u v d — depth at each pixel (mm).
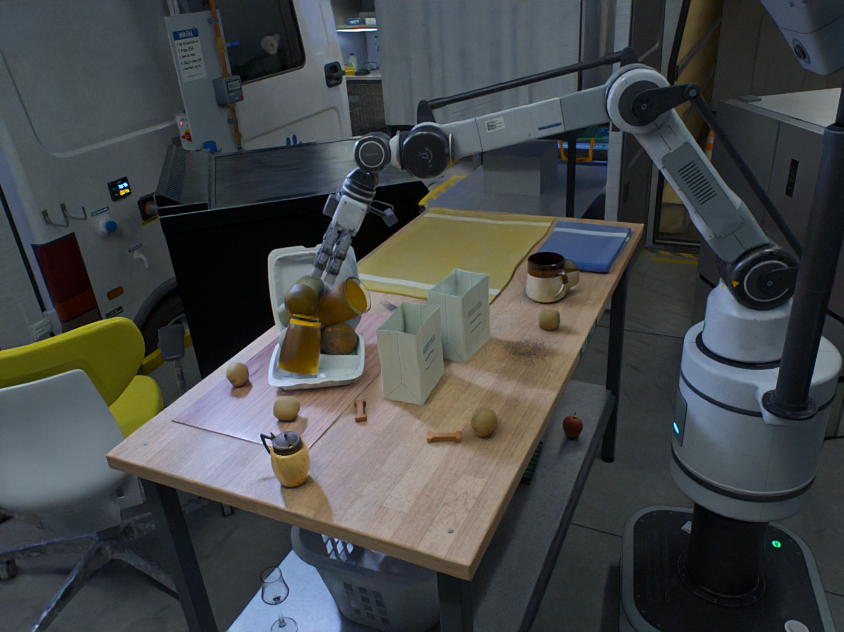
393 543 1003
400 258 1941
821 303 1127
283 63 4190
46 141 2869
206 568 2115
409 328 1382
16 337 2892
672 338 3138
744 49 6767
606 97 1227
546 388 1324
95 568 1989
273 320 2500
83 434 1644
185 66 2958
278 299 1497
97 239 3138
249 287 2422
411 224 2194
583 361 3016
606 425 2191
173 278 3574
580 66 1269
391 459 1168
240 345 2508
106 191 3146
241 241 2345
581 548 2083
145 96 3301
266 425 1275
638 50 3027
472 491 1085
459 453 1169
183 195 2332
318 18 4287
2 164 2769
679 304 3424
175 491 1314
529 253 1918
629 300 3499
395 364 1288
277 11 4110
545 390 1318
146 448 1243
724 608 1632
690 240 4095
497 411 1269
